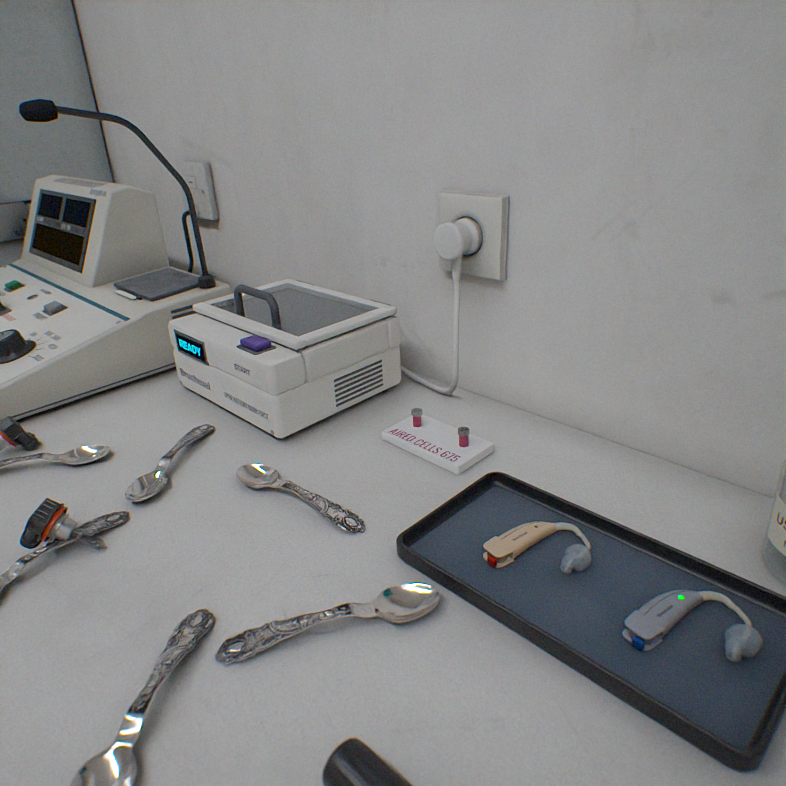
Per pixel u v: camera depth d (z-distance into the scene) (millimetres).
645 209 502
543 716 339
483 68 562
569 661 362
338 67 687
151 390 751
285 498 535
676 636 378
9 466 603
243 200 910
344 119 708
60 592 442
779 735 323
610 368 574
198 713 350
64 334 741
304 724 341
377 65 647
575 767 313
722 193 458
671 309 515
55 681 373
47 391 692
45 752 332
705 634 379
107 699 361
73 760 328
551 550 453
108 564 467
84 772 314
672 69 454
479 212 605
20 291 909
